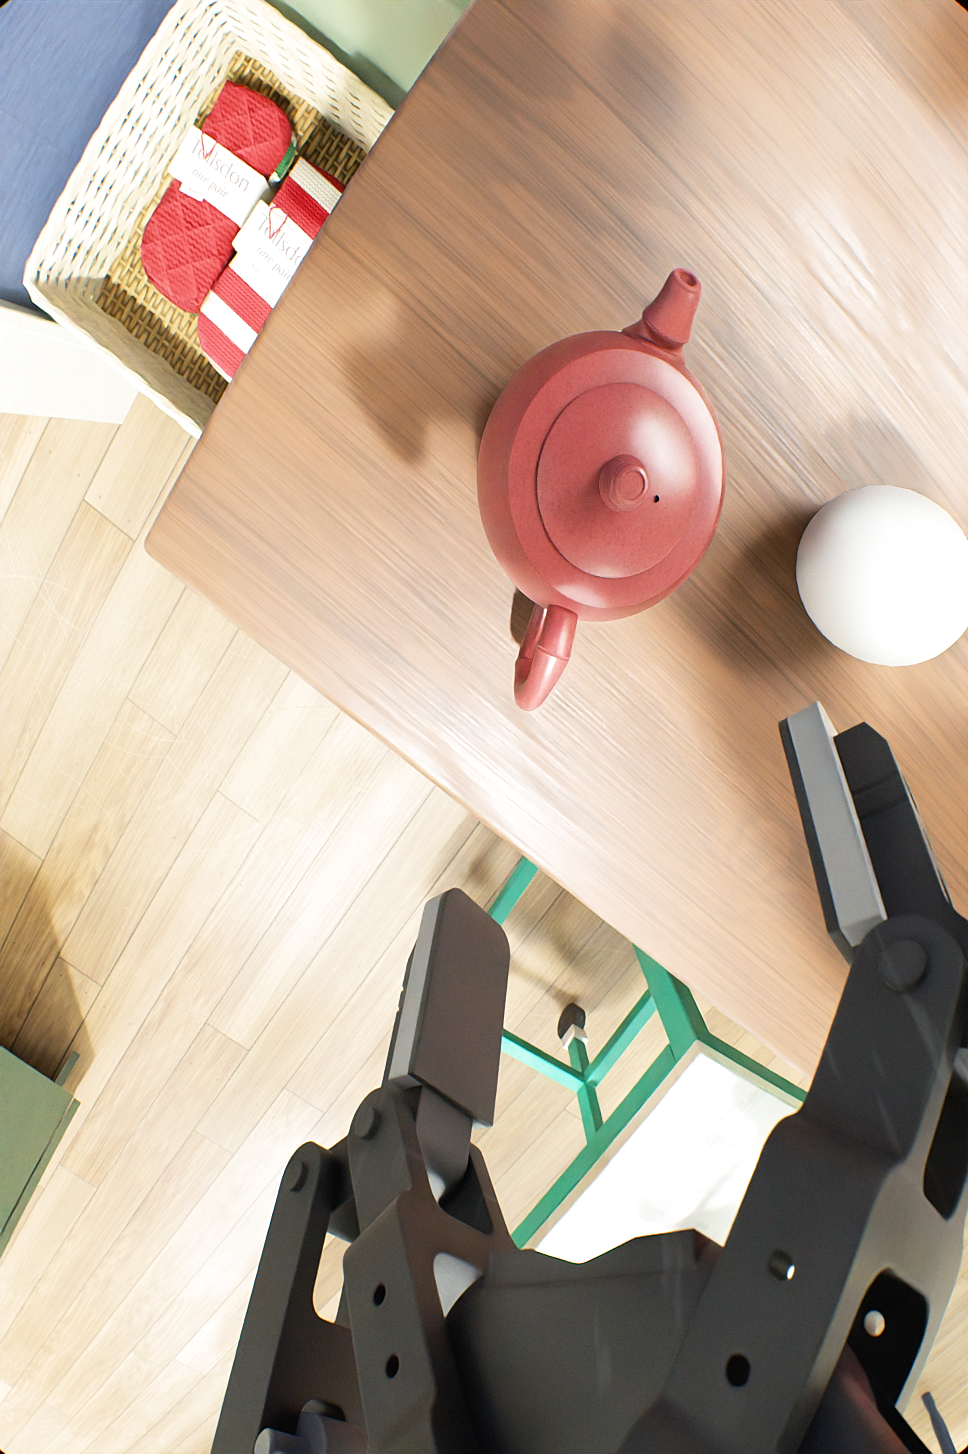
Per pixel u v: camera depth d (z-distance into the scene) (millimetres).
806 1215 59
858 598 252
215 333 679
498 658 308
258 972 1369
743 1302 58
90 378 897
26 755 1219
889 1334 68
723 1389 54
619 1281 73
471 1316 82
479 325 269
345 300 264
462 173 252
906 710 324
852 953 82
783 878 347
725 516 294
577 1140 1535
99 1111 1460
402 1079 120
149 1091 1447
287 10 616
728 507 293
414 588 297
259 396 272
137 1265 1611
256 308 672
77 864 1285
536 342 272
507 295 266
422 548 292
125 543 1124
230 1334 1699
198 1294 1647
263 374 270
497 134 249
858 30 238
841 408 283
